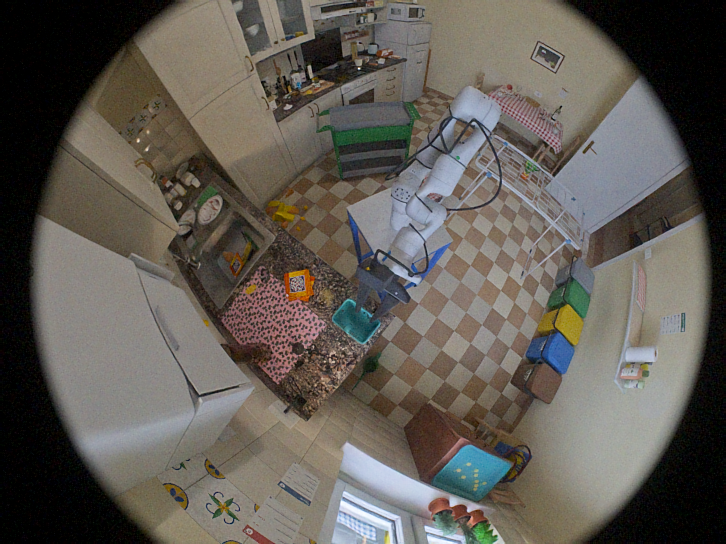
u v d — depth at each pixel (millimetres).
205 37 423
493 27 1130
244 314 967
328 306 974
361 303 607
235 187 1758
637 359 546
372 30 1547
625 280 1028
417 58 1843
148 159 952
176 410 168
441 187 470
